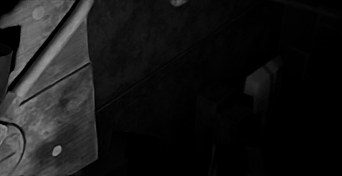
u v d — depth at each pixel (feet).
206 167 10.770
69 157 2.140
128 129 8.076
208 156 9.776
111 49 6.998
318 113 11.113
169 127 8.983
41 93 1.874
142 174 0.558
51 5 1.741
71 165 2.172
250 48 10.050
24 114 1.851
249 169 0.560
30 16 1.694
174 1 2.013
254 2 9.420
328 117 10.998
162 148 9.099
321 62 10.511
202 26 8.451
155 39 7.644
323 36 10.219
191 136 9.720
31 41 1.740
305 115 11.353
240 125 9.119
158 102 8.399
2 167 1.877
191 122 9.498
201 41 8.628
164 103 8.547
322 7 9.955
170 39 7.929
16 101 1.690
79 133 2.125
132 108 7.926
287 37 10.748
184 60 8.466
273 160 12.566
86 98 2.068
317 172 11.888
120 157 0.548
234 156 0.577
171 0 2.021
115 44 7.018
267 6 9.862
